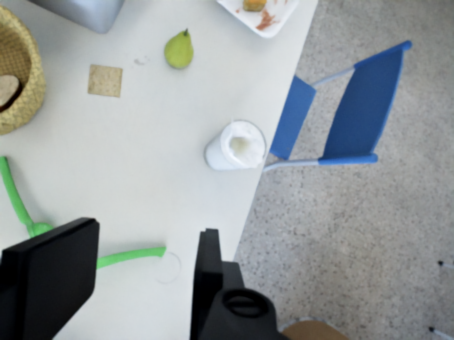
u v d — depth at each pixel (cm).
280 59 58.0
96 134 44.9
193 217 46.5
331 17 153.0
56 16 46.9
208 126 50.5
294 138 85.8
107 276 41.2
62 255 7.2
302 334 103.1
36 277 6.1
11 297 5.6
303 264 119.0
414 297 131.1
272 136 53.8
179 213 46.0
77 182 42.7
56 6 43.6
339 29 152.8
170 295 43.1
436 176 150.6
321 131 135.6
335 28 152.1
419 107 157.7
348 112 68.7
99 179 43.6
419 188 145.5
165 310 42.4
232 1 56.7
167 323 42.2
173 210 45.8
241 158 37.7
